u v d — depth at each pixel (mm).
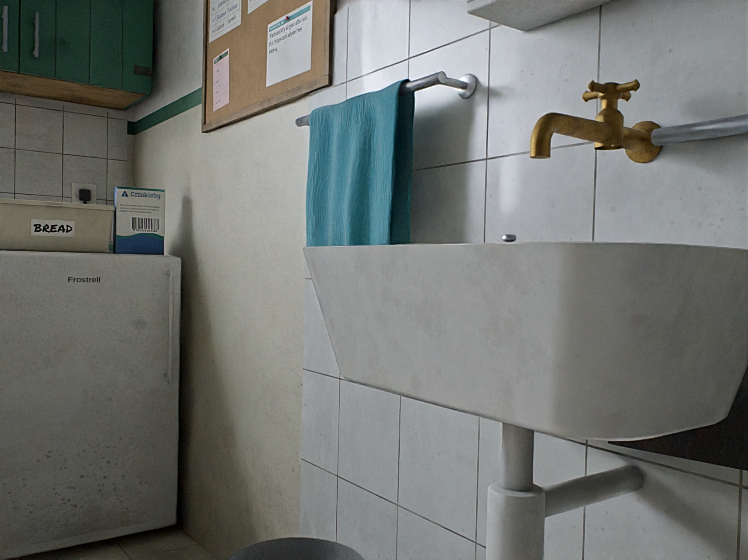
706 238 776
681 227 800
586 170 908
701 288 507
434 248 591
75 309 1862
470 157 1087
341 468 1386
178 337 2034
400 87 1109
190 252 2090
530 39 987
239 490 1800
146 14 2257
